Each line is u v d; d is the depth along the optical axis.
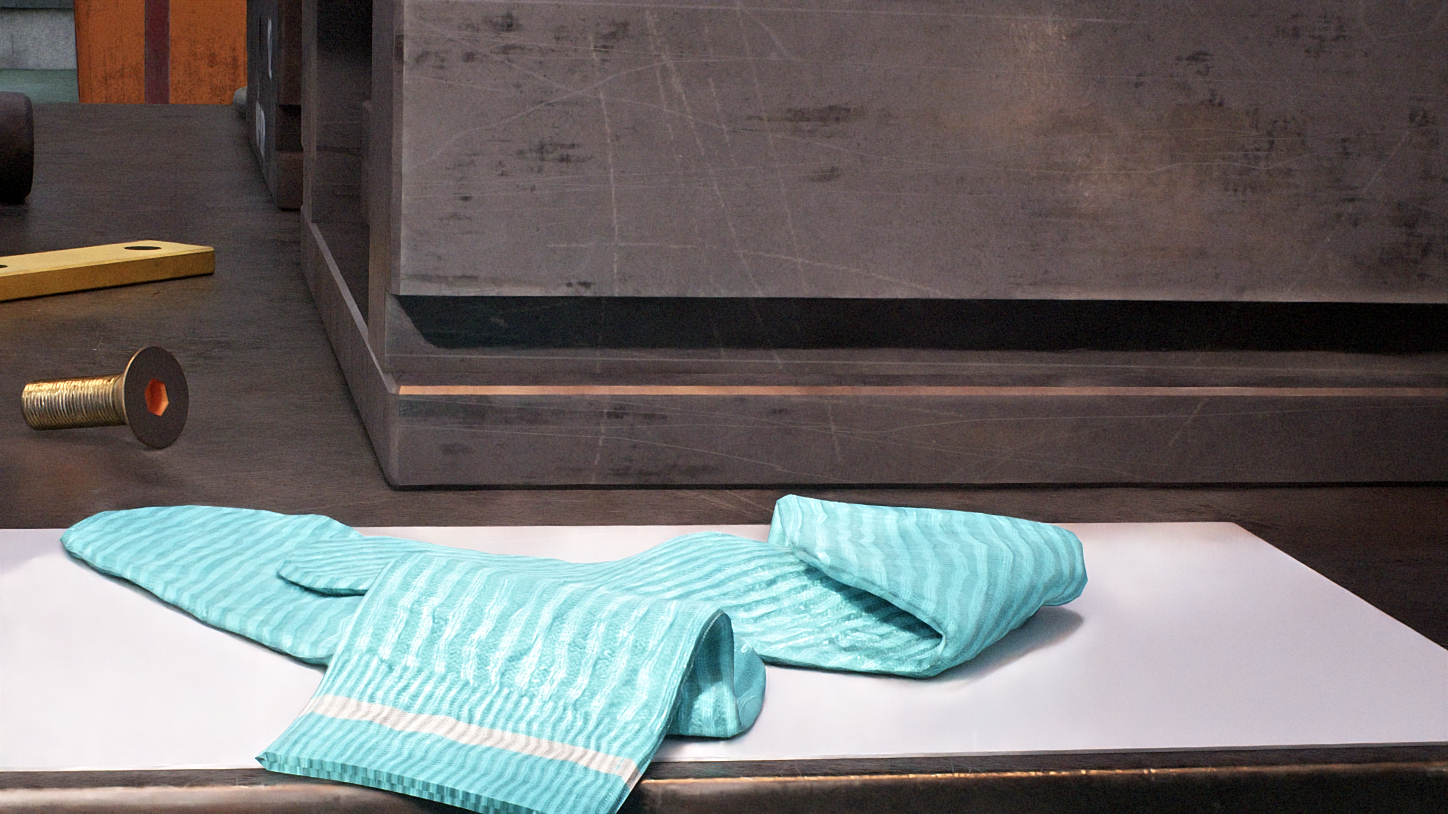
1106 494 0.861
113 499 0.822
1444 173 0.863
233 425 0.938
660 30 0.824
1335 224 0.862
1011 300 0.878
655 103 0.828
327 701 0.589
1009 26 0.837
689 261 0.839
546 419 0.842
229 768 0.574
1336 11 0.849
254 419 0.950
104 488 0.836
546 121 0.825
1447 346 0.900
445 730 0.580
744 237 0.839
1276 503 0.854
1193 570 0.760
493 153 0.825
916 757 0.592
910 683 0.644
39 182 1.683
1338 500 0.860
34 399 0.911
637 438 0.847
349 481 0.854
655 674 0.590
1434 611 0.725
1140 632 0.694
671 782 0.574
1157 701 0.633
